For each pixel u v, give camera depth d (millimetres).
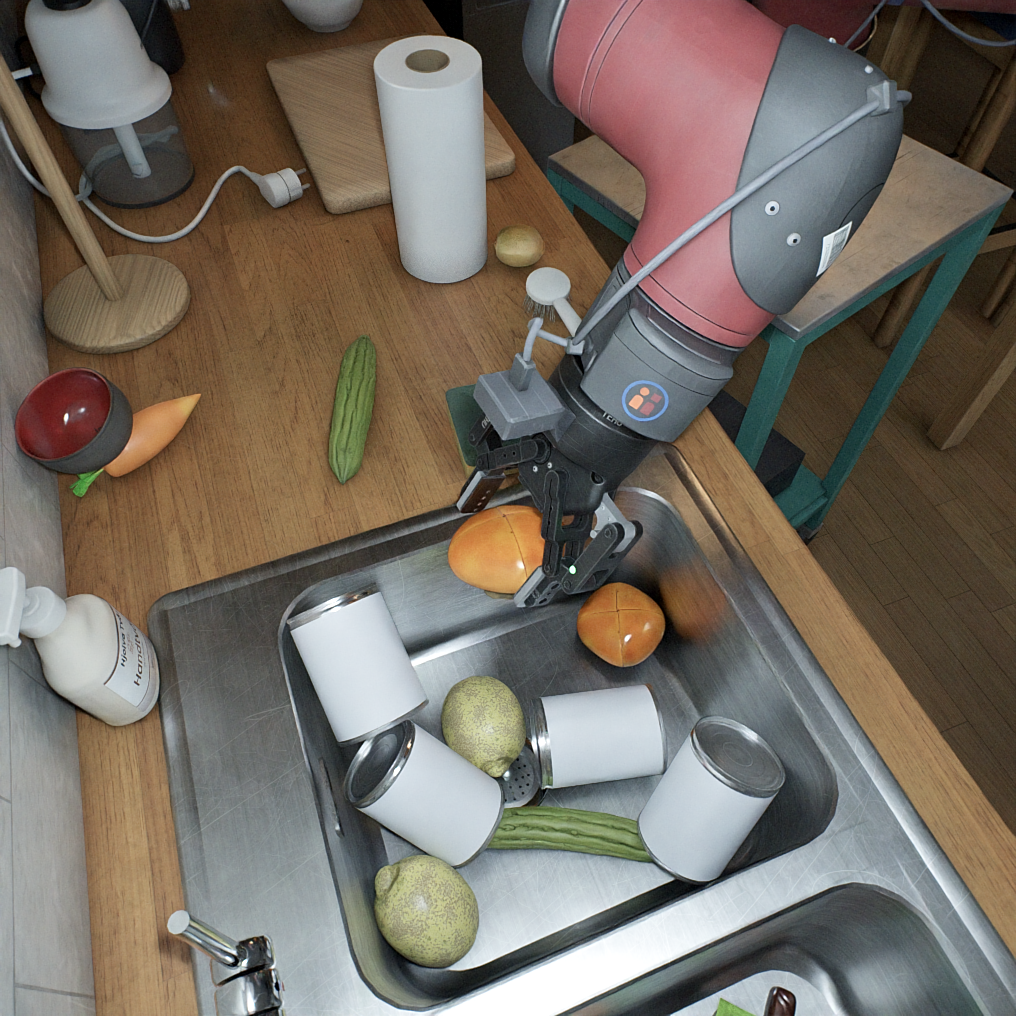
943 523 1800
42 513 681
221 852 558
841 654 646
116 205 984
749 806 620
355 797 643
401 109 747
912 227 1006
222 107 1119
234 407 800
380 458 762
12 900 452
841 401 2012
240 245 946
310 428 784
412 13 1279
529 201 996
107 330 837
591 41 375
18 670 546
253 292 899
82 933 521
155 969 521
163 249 942
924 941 543
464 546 547
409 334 860
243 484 744
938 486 1860
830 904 584
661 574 784
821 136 326
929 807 578
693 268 380
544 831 687
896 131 350
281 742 602
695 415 406
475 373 826
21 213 919
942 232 1000
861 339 2140
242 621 660
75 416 722
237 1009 427
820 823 580
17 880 464
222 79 1162
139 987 515
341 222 972
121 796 583
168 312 855
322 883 547
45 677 551
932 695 1569
